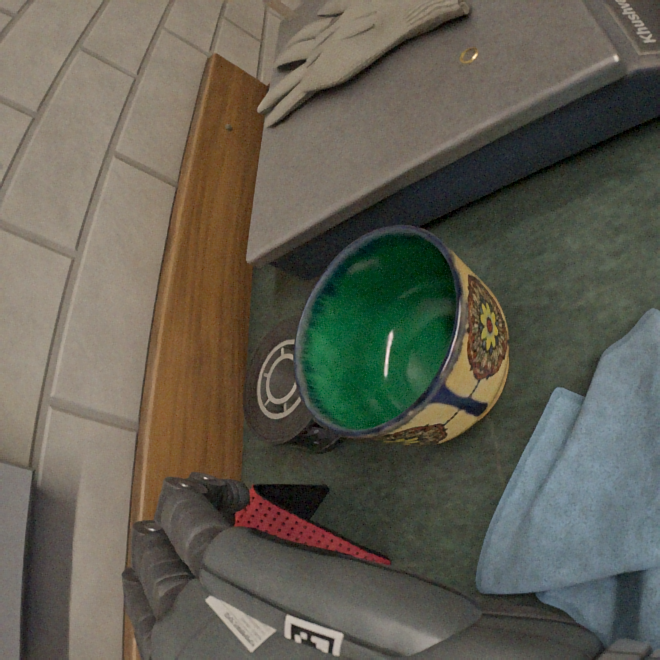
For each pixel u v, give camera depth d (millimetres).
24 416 292
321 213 292
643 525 130
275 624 93
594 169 225
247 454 373
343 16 318
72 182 375
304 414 287
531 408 219
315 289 256
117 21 472
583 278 217
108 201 395
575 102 197
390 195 269
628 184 207
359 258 250
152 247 411
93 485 309
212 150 476
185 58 528
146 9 512
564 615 167
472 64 232
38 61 383
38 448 291
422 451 259
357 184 274
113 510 311
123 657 270
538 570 163
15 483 243
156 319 380
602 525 149
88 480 307
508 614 82
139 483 319
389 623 83
